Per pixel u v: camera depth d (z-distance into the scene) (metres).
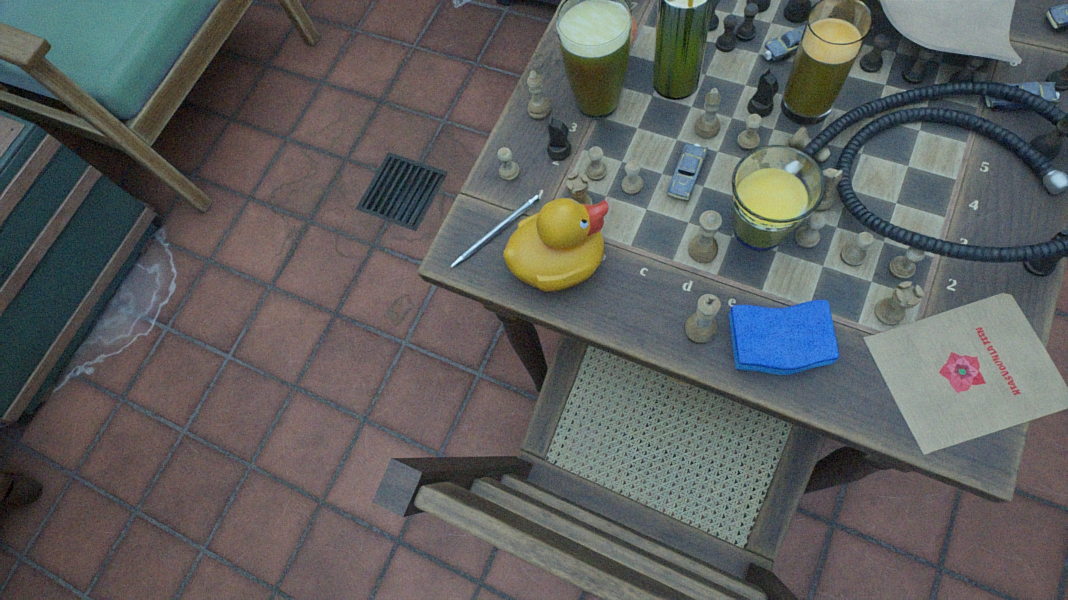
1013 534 1.273
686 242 0.771
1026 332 0.682
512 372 1.522
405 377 1.554
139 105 1.516
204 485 1.527
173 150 1.890
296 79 1.920
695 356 0.722
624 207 0.798
